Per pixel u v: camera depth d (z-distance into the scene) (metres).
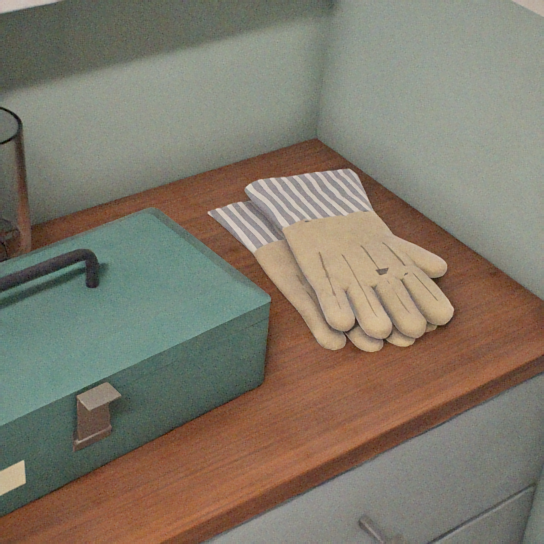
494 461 1.098
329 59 1.254
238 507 0.868
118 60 1.098
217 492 0.874
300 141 1.304
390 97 1.192
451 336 1.043
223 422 0.934
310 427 0.937
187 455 0.902
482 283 1.111
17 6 0.879
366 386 0.981
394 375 0.995
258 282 1.086
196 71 1.162
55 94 1.075
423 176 1.188
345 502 0.971
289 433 0.930
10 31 1.013
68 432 0.839
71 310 0.871
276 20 1.190
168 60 1.133
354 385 0.981
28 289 0.887
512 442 1.100
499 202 1.110
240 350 0.926
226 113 1.215
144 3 1.082
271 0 1.172
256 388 0.969
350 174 1.208
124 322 0.864
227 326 0.900
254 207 1.178
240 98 1.216
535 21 1.007
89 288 0.893
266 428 0.932
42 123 1.083
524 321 1.069
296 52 1.230
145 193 1.193
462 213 1.157
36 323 0.856
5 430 0.795
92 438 0.857
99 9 1.056
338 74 1.249
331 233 1.121
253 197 1.171
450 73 1.111
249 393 0.964
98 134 1.129
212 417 0.938
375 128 1.226
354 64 1.222
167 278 0.911
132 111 1.139
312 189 1.182
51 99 1.075
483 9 1.051
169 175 1.212
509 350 1.034
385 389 0.980
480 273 1.124
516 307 1.085
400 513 1.039
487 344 1.038
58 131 1.099
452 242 1.163
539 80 1.023
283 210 1.147
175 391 0.897
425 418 0.966
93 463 0.875
